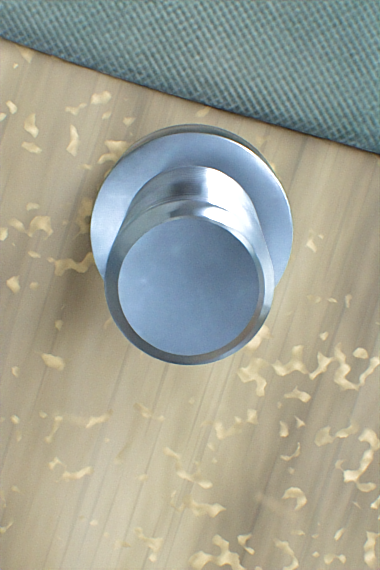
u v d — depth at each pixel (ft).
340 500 0.737
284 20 0.713
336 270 0.729
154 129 0.725
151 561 0.741
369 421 0.734
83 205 0.729
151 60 0.717
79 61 0.718
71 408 0.736
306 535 0.738
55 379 0.735
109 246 0.659
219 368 0.733
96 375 0.734
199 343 0.516
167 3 0.715
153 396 0.735
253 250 0.511
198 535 0.739
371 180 0.725
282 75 0.714
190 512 0.738
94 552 0.741
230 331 0.515
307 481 0.736
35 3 0.716
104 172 0.727
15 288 0.732
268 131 0.724
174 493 0.738
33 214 0.729
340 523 0.738
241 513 0.738
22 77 0.725
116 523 0.740
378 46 0.714
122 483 0.738
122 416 0.736
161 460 0.737
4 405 0.736
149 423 0.736
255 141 0.725
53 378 0.735
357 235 0.727
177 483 0.737
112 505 0.739
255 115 0.715
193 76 0.716
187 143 0.649
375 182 0.725
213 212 0.511
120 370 0.734
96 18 0.716
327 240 0.728
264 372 0.733
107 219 0.656
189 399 0.734
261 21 0.714
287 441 0.735
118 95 0.724
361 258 0.728
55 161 0.727
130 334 0.518
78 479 0.738
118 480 0.738
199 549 0.740
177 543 0.740
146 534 0.740
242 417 0.735
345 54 0.714
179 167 0.648
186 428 0.735
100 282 0.731
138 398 0.735
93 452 0.737
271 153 0.725
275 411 0.734
